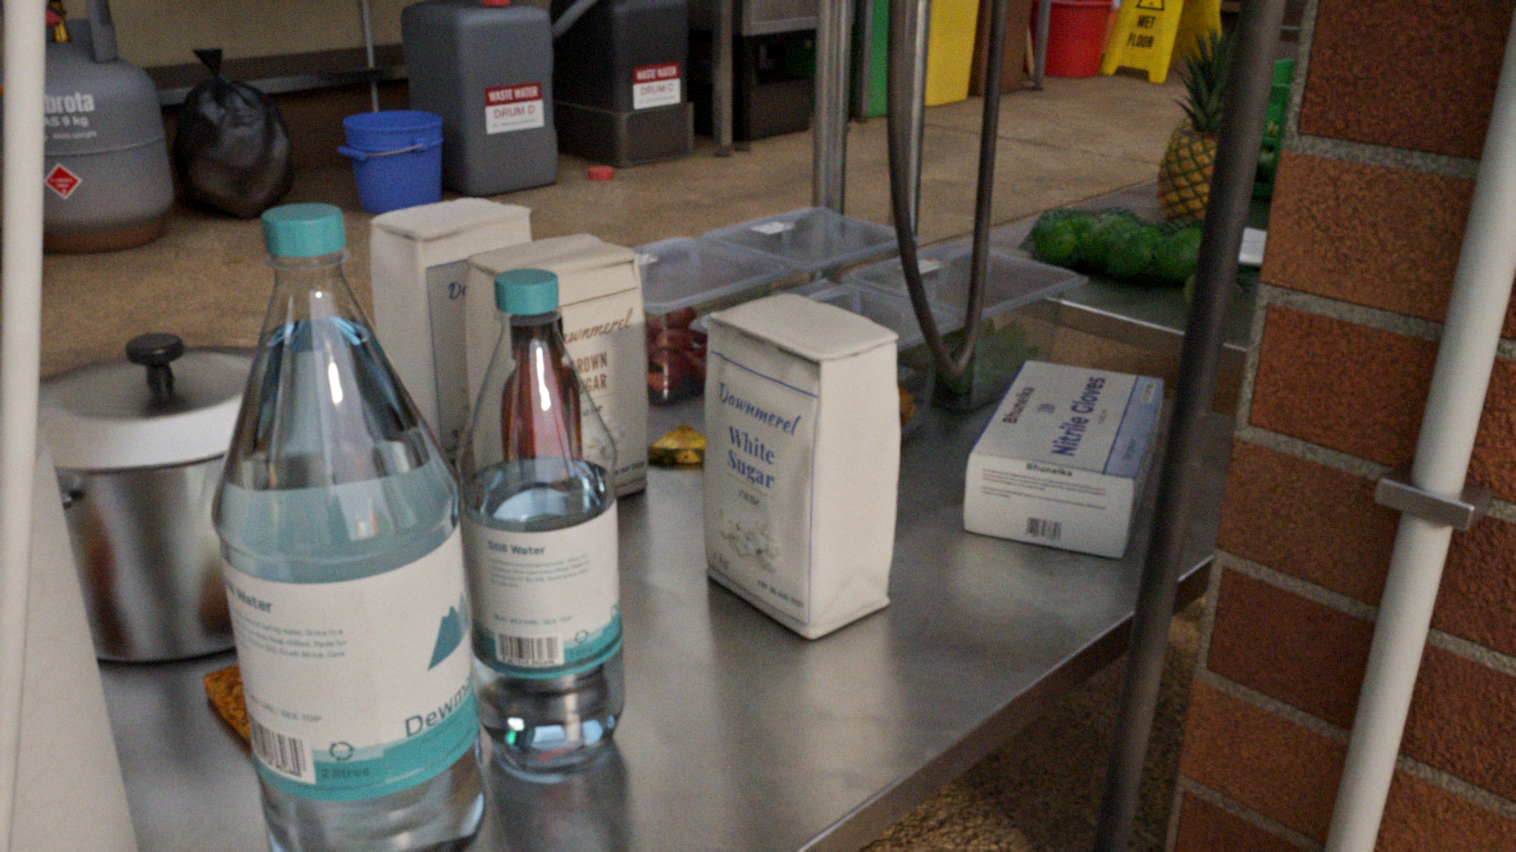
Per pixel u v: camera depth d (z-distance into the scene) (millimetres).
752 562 860
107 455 760
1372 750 741
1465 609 710
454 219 1034
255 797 697
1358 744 747
